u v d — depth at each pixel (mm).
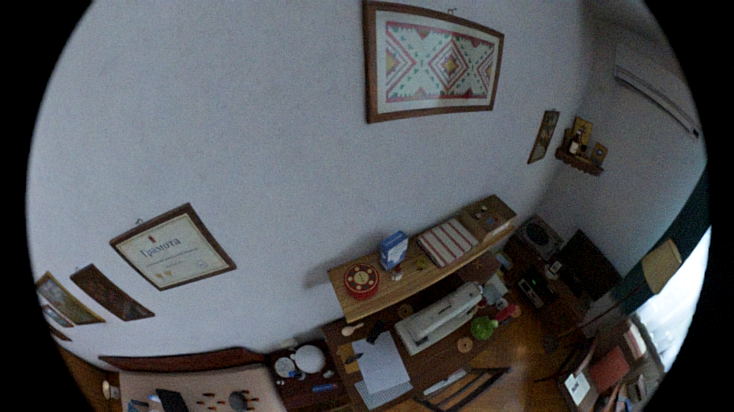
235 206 393
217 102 258
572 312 966
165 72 174
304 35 253
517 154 781
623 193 725
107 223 217
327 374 895
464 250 670
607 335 619
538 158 908
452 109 460
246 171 361
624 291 591
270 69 268
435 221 787
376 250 731
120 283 299
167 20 119
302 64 286
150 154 232
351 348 895
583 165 918
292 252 557
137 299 364
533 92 567
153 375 607
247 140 326
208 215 371
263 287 601
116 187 207
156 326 476
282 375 908
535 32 382
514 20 339
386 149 476
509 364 1178
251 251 488
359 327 983
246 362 939
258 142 339
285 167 396
